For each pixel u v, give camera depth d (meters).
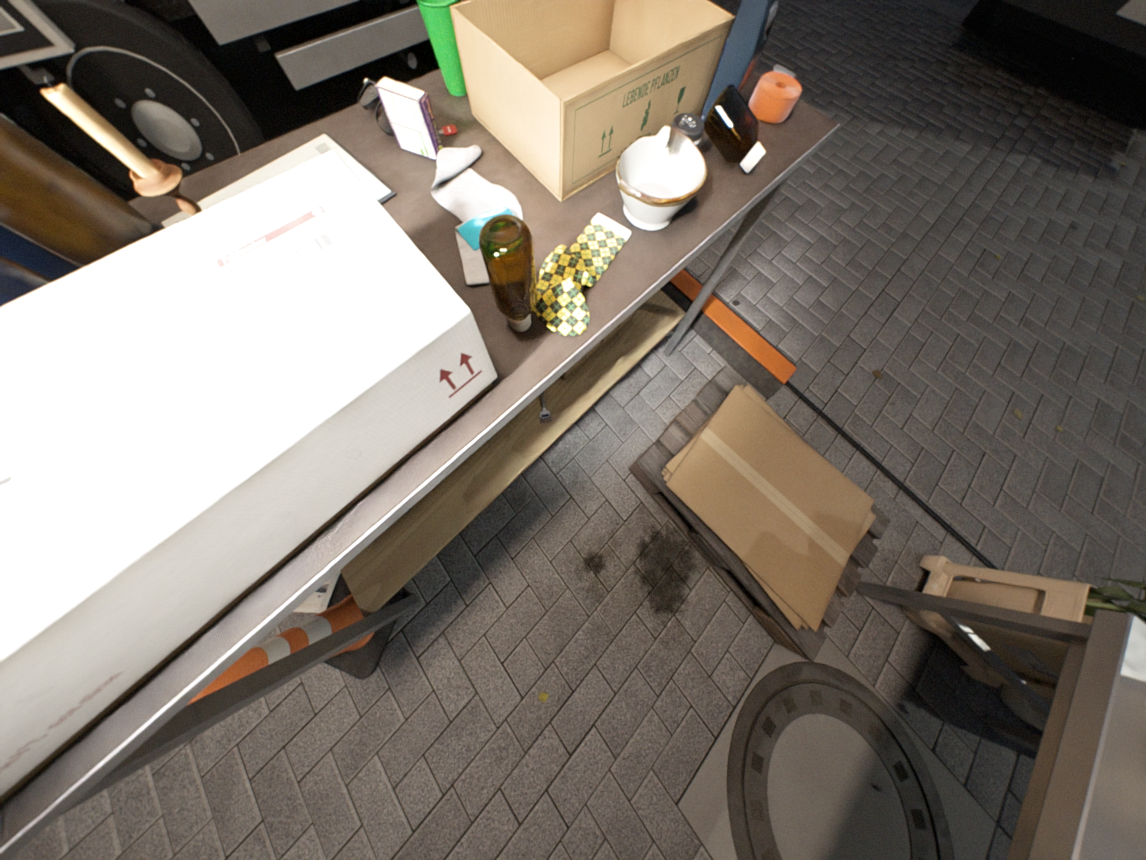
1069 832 0.436
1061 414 1.264
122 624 0.183
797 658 0.933
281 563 0.274
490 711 0.859
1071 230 1.665
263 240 0.238
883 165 1.801
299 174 0.266
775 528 0.899
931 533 1.081
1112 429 1.250
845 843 0.795
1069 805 0.451
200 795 0.779
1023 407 1.269
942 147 1.886
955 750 0.870
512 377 0.350
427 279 0.232
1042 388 1.306
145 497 0.171
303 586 0.272
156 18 1.033
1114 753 0.462
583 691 0.885
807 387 1.267
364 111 0.511
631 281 0.406
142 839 0.749
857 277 1.484
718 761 0.842
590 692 0.885
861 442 1.190
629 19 0.544
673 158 0.431
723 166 0.498
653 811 0.801
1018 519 1.105
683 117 0.435
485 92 0.454
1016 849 0.477
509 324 0.375
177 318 0.212
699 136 0.435
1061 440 1.222
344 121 0.500
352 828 0.769
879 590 0.931
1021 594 0.813
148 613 0.192
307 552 0.280
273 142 0.475
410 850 0.760
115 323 0.208
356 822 0.773
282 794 0.785
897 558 1.045
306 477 0.215
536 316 0.381
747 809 0.810
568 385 0.975
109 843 0.744
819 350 1.327
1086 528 1.105
